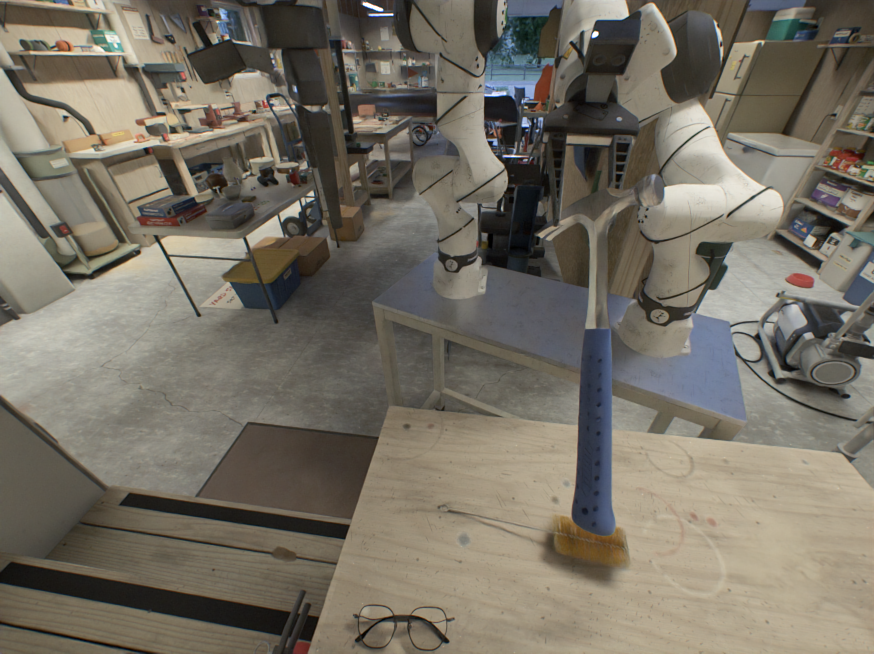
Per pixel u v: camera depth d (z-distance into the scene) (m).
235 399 1.982
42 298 2.723
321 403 1.955
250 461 1.662
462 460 0.678
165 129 3.765
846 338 1.789
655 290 0.796
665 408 0.779
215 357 2.264
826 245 3.089
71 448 1.737
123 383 2.085
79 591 0.972
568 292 1.097
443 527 0.581
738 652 0.457
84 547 1.219
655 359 0.851
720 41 0.431
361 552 0.552
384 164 5.584
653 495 0.622
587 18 0.434
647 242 1.661
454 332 0.969
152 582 0.988
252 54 0.327
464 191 0.881
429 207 4.536
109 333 2.470
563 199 3.256
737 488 0.631
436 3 0.614
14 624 0.919
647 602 0.499
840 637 0.468
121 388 2.054
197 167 4.700
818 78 3.607
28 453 1.155
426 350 2.306
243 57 0.325
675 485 0.636
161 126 3.718
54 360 2.250
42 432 1.188
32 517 1.179
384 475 0.654
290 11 0.309
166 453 1.711
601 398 0.327
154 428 1.828
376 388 2.042
